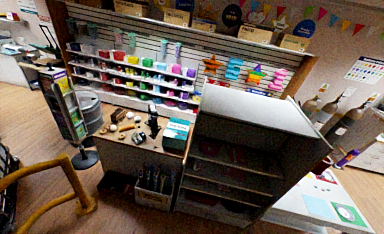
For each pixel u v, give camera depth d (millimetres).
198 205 1933
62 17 3067
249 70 3009
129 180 2309
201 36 2981
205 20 2571
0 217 1585
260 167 1534
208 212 1946
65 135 2102
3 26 3578
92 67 3401
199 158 1533
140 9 2627
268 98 1671
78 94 2608
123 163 2106
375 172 3506
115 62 3597
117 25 3124
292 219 2113
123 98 3647
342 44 2699
